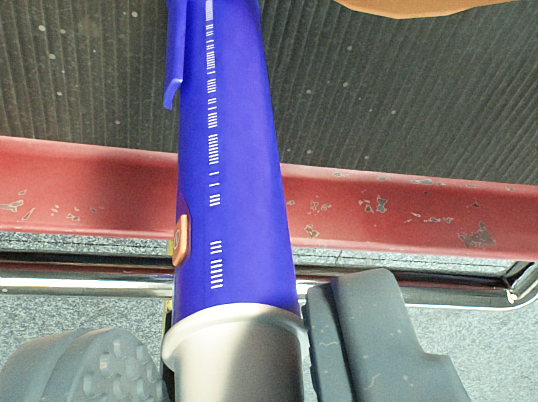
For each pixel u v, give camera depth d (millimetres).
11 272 239
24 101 185
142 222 188
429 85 196
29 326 1914
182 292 82
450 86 197
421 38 180
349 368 51
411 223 217
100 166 201
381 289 58
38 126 193
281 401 71
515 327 2286
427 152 221
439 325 2216
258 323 76
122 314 1918
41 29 166
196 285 81
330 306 58
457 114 207
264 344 75
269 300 79
